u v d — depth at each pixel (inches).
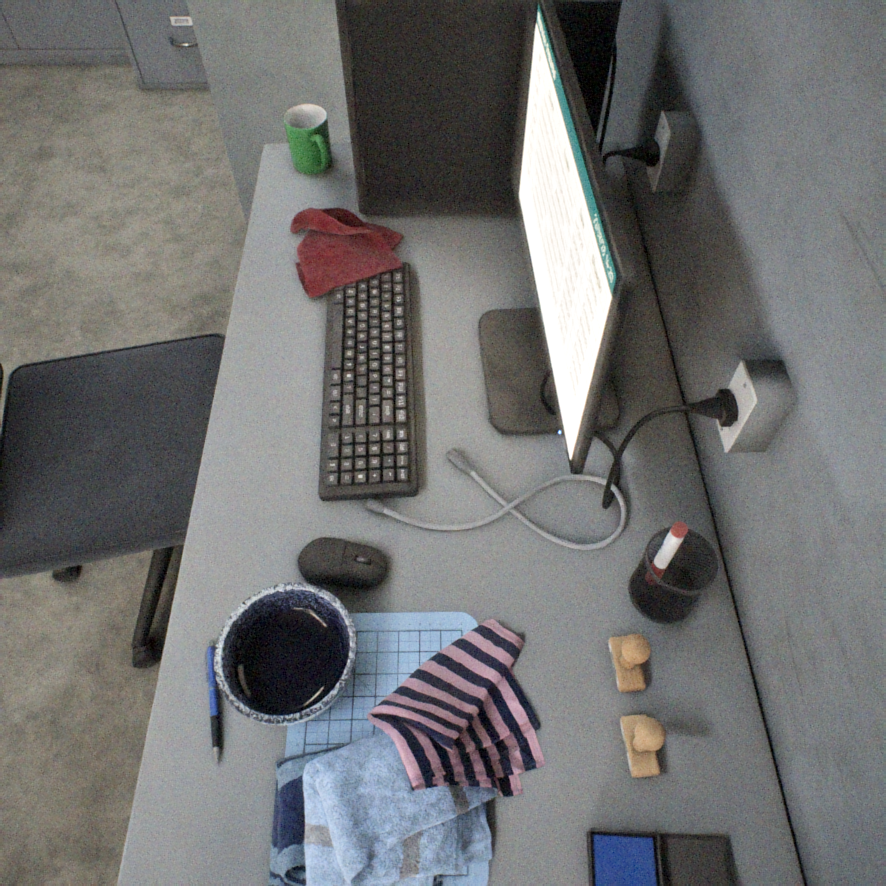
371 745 29.72
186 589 36.05
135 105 109.54
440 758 29.67
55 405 55.28
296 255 49.53
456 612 35.43
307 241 48.84
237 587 36.14
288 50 74.78
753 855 29.85
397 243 49.91
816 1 27.80
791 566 30.37
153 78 110.65
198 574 36.50
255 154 84.38
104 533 49.63
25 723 60.01
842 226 26.25
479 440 41.19
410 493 38.73
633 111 53.09
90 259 90.82
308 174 54.45
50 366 57.75
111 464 52.71
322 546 35.89
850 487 25.97
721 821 30.54
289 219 51.59
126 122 107.09
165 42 106.35
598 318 27.80
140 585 66.83
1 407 77.95
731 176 35.90
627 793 31.10
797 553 29.85
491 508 38.76
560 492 39.35
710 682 33.76
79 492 51.09
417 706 31.67
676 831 30.31
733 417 31.05
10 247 91.90
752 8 33.31
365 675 33.69
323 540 36.22
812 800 28.92
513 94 44.20
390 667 33.91
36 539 49.29
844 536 26.39
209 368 57.51
